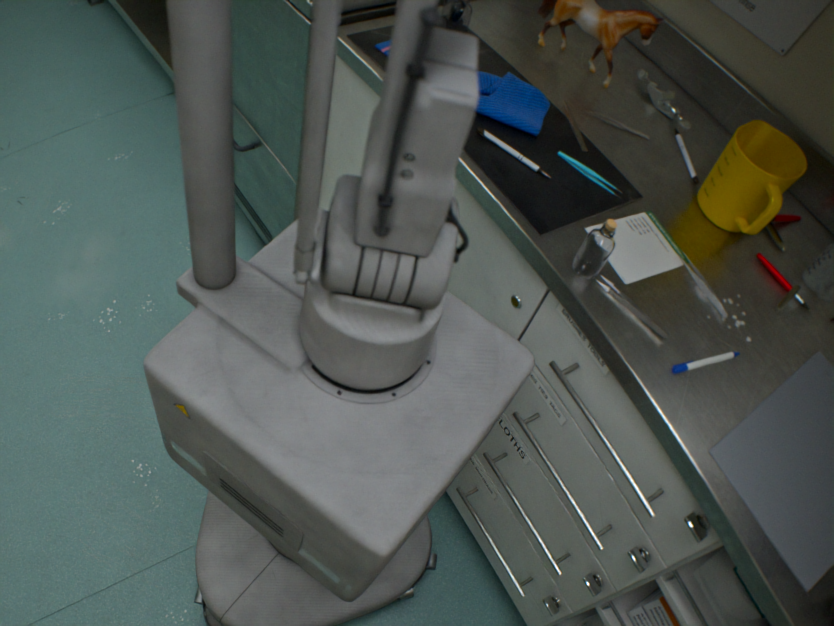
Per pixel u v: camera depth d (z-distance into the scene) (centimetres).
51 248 198.8
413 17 36.9
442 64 43.9
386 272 62.3
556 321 96.8
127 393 180.8
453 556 166.1
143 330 188.0
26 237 200.5
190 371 80.4
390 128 46.9
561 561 120.0
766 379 83.7
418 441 78.0
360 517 74.3
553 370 96.3
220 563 137.9
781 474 77.8
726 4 95.3
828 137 91.2
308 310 73.8
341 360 74.8
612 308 86.8
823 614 71.0
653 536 95.1
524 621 160.1
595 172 96.5
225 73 55.1
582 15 98.5
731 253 92.3
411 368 76.9
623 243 91.4
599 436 92.4
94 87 228.4
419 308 68.1
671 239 92.4
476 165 95.8
